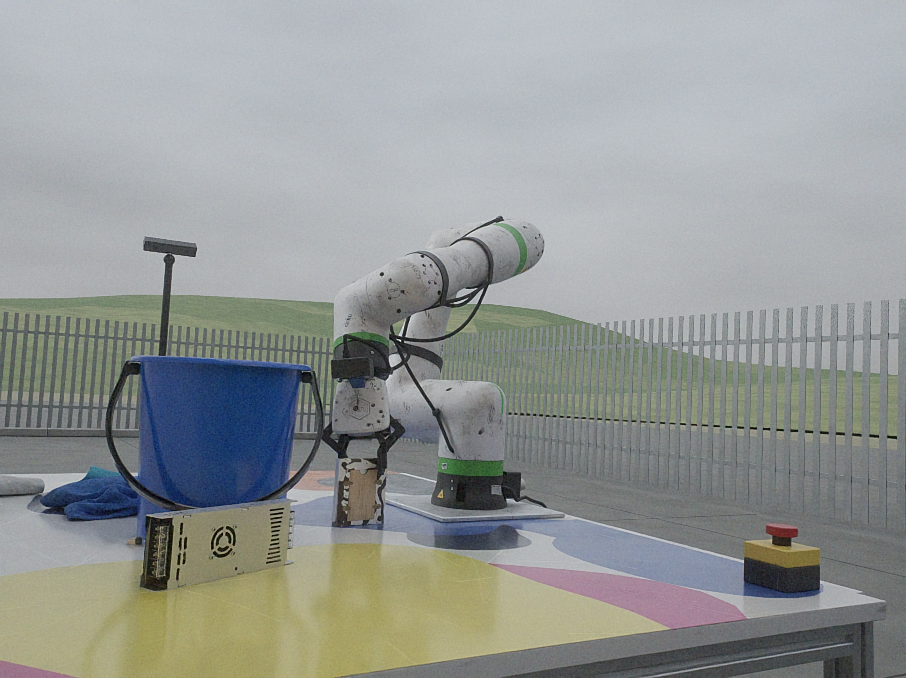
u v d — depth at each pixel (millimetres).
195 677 636
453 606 877
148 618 785
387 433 1410
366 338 1427
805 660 956
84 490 1399
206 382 1134
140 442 1185
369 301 1427
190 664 664
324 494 1725
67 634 728
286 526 1038
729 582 1073
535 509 1596
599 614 877
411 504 1577
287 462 1233
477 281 1583
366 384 1411
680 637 843
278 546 1026
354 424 1378
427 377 1710
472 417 1564
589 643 782
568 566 1116
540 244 1755
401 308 1411
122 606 822
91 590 878
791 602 984
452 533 1327
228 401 1141
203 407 1134
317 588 926
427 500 1646
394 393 1677
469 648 737
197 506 1132
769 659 925
